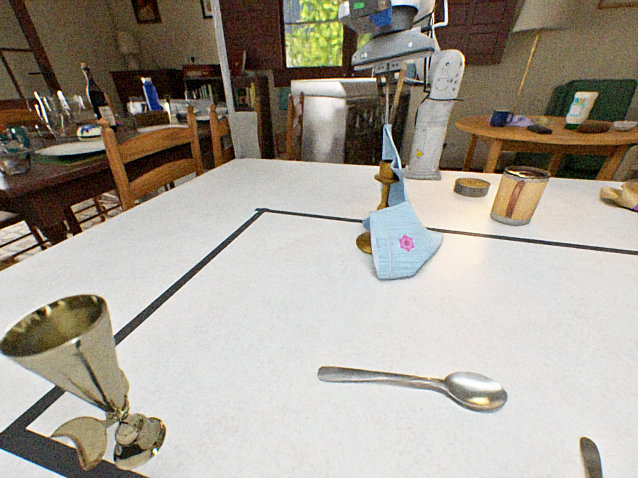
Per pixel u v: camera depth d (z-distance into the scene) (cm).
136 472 24.8
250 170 103.2
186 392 31.0
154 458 25.7
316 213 70.4
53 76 277.1
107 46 340.7
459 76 77.8
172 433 27.4
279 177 95.6
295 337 37.2
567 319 39.2
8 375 33.1
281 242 58.4
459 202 74.8
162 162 132.0
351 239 59.0
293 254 54.5
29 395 31.0
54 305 20.1
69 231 163.8
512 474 24.2
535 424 27.6
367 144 212.3
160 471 24.8
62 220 93.5
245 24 299.7
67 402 30.2
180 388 31.4
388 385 31.3
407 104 225.0
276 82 326.9
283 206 74.4
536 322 38.8
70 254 55.8
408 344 36.0
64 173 88.6
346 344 36.1
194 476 24.5
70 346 16.9
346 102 183.8
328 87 187.4
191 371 33.2
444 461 25.1
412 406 29.3
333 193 82.0
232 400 30.1
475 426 27.5
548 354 34.4
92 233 63.2
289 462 25.2
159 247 57.5
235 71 313.7
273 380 32.0
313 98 199.2
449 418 28.2
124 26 343.5
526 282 46.1
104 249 57.2
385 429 27.4
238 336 37.5
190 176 266.9
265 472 24.6
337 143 197.3
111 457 25.8
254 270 50.2
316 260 52.6
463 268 49.7
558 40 248.7
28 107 266.1
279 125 353.8
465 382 31.1
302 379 32.1
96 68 332.0
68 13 298.1
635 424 27.5
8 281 48.6
